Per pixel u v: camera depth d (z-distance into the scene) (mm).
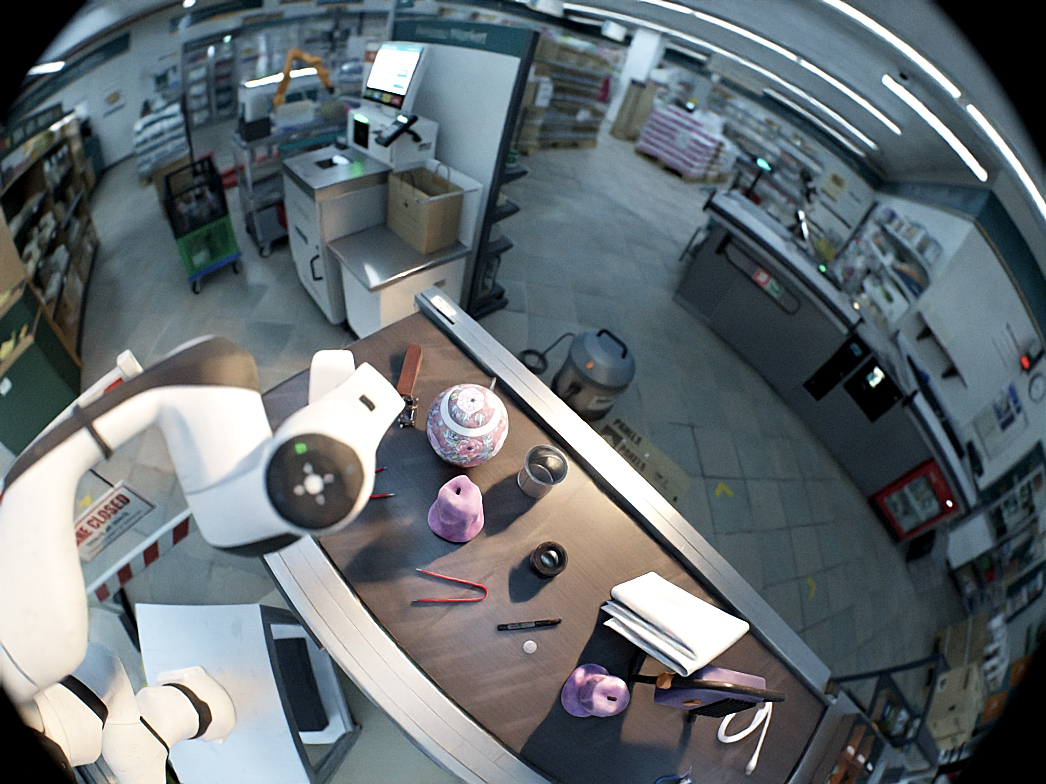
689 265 3244
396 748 880
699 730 447
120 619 712
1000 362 1137
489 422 591
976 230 971
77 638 70
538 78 3136
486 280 2052
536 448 652
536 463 710
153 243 1994
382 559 553
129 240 1965
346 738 721
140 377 168
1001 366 1133
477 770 365
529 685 480
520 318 2216
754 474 1940
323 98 2850
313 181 1178
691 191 5069
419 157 1381
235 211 2385
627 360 1577
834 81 1852
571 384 1640
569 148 4685
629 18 4479
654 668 522
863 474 2037
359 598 546
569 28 7950
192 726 278
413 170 1372
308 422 224
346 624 464
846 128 4243
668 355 2345
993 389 1279
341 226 1376
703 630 419
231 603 1020
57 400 967
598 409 1730
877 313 2302
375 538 570
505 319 2184
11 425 623
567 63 3320
